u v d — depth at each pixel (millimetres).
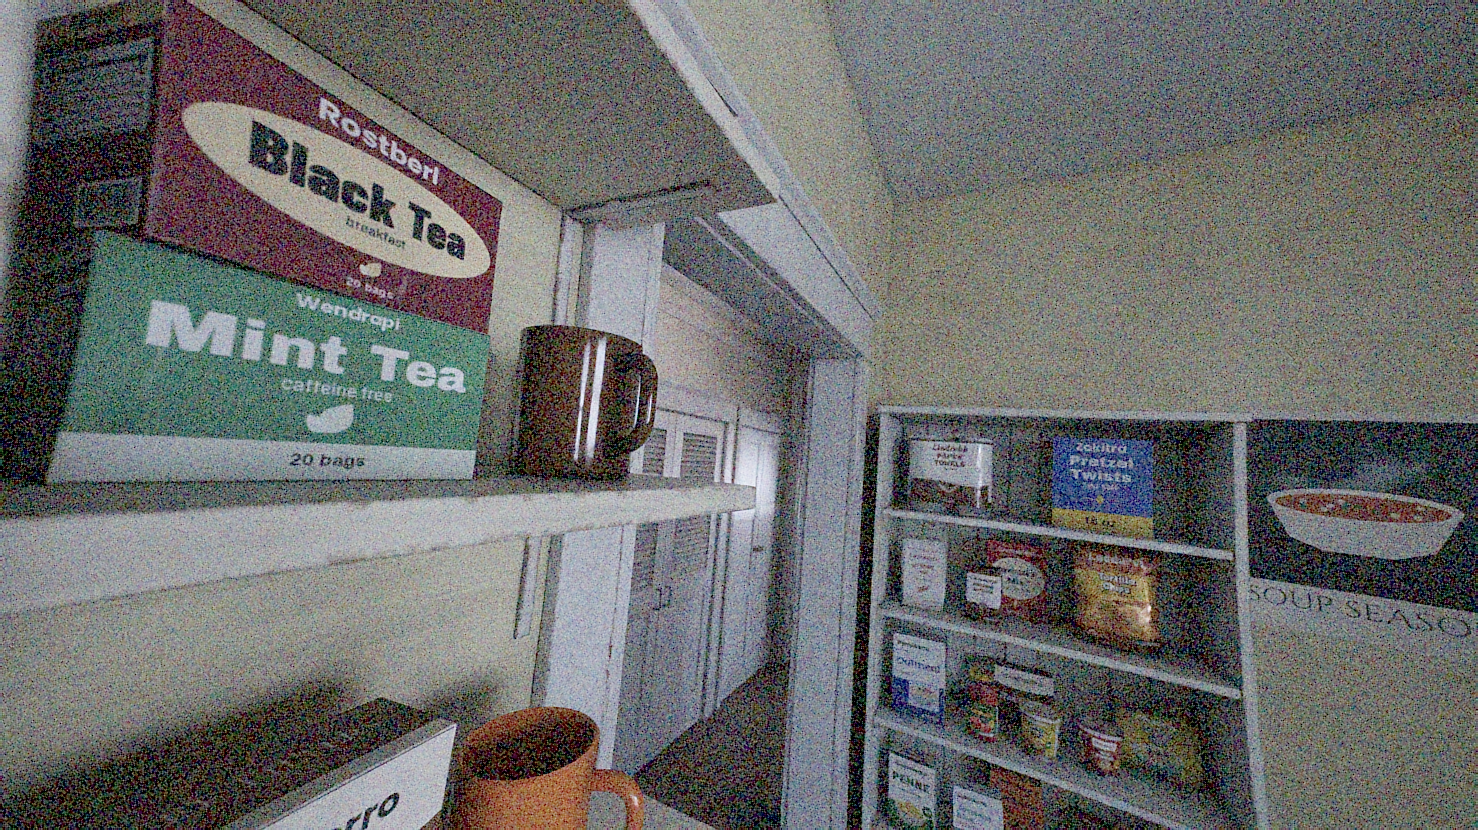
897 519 1692
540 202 454
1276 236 1407
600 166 396
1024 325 1634
